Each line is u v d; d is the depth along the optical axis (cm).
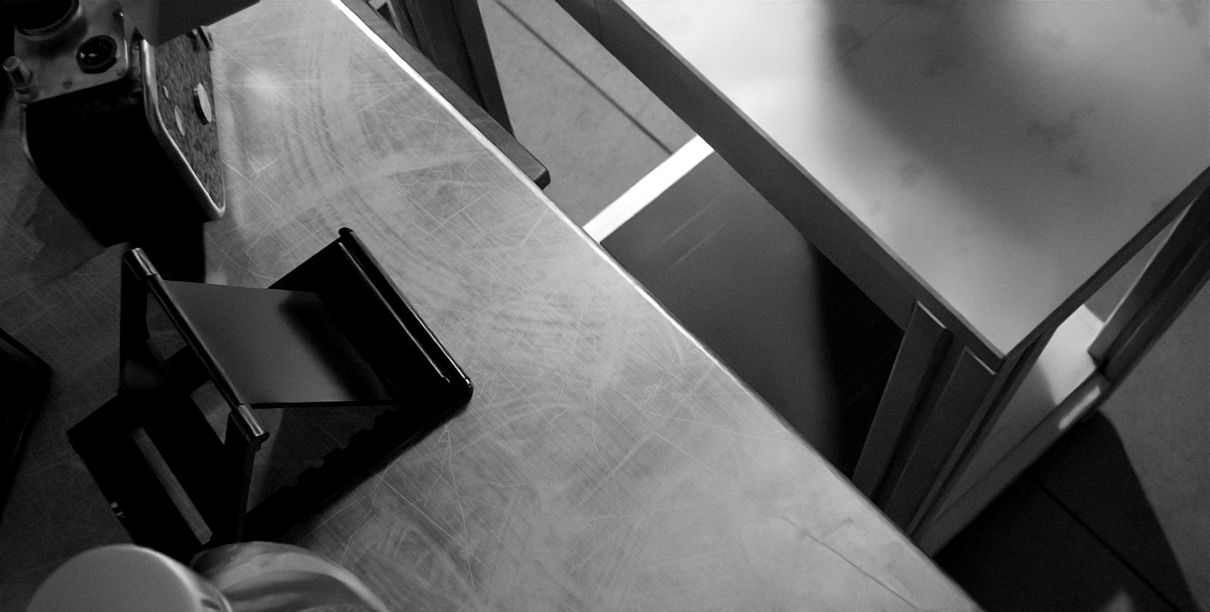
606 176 144.2
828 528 42.0
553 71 149.5
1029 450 115.9
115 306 46.5
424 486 43.4
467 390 43.8
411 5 78.5
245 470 37.9
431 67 58.8
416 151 48.0
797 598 41.2
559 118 147.2
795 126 49.2
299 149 48.3
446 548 42.5
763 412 43.5
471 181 47.4
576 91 148.3
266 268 46.6
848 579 41.3
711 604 41.3
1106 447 129.5
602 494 42.9
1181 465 128.3
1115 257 46.6
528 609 41.7
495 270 46.0
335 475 43.3
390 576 42.3
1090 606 124.0
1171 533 125.9
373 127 48.5
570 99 148.0
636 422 43.7
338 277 45.9
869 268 50.2
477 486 43.2
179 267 46.9
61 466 44.4
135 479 43.7
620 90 148.0
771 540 42.0
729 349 109.3
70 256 47.4
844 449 105.5
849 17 50.9
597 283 45.6
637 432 43.6
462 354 45.0
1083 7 50.4
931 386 54.6
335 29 50.2
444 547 42.6
